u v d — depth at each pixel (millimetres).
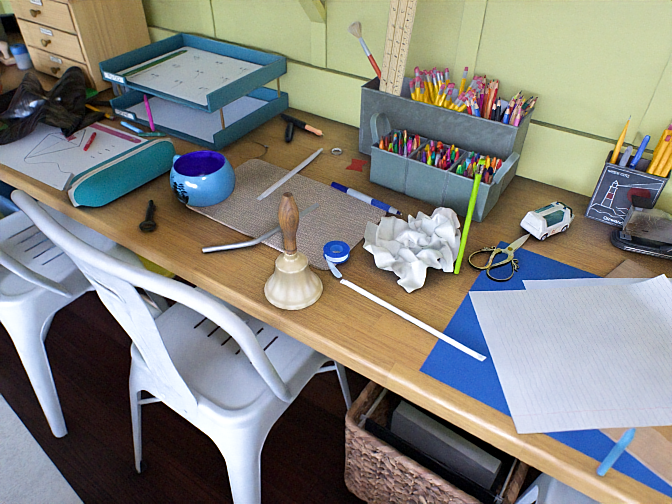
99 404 1414
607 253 765
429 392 576
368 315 666
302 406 1413
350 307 677
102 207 852
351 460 1118
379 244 753
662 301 672
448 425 1125
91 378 1481
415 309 675
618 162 800
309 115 1126
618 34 741
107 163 874
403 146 861
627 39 738
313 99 1108
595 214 824
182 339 1028
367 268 737
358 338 636
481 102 867
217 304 584
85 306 1703
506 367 598
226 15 1138
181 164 863
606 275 727
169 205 857
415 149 870
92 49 1159
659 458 511
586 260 752
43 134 1053
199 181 802
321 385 1466
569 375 588
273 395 926
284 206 603
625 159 752
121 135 1050
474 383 585
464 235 681
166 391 945
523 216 837
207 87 1018
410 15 770
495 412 556
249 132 1063
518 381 583
